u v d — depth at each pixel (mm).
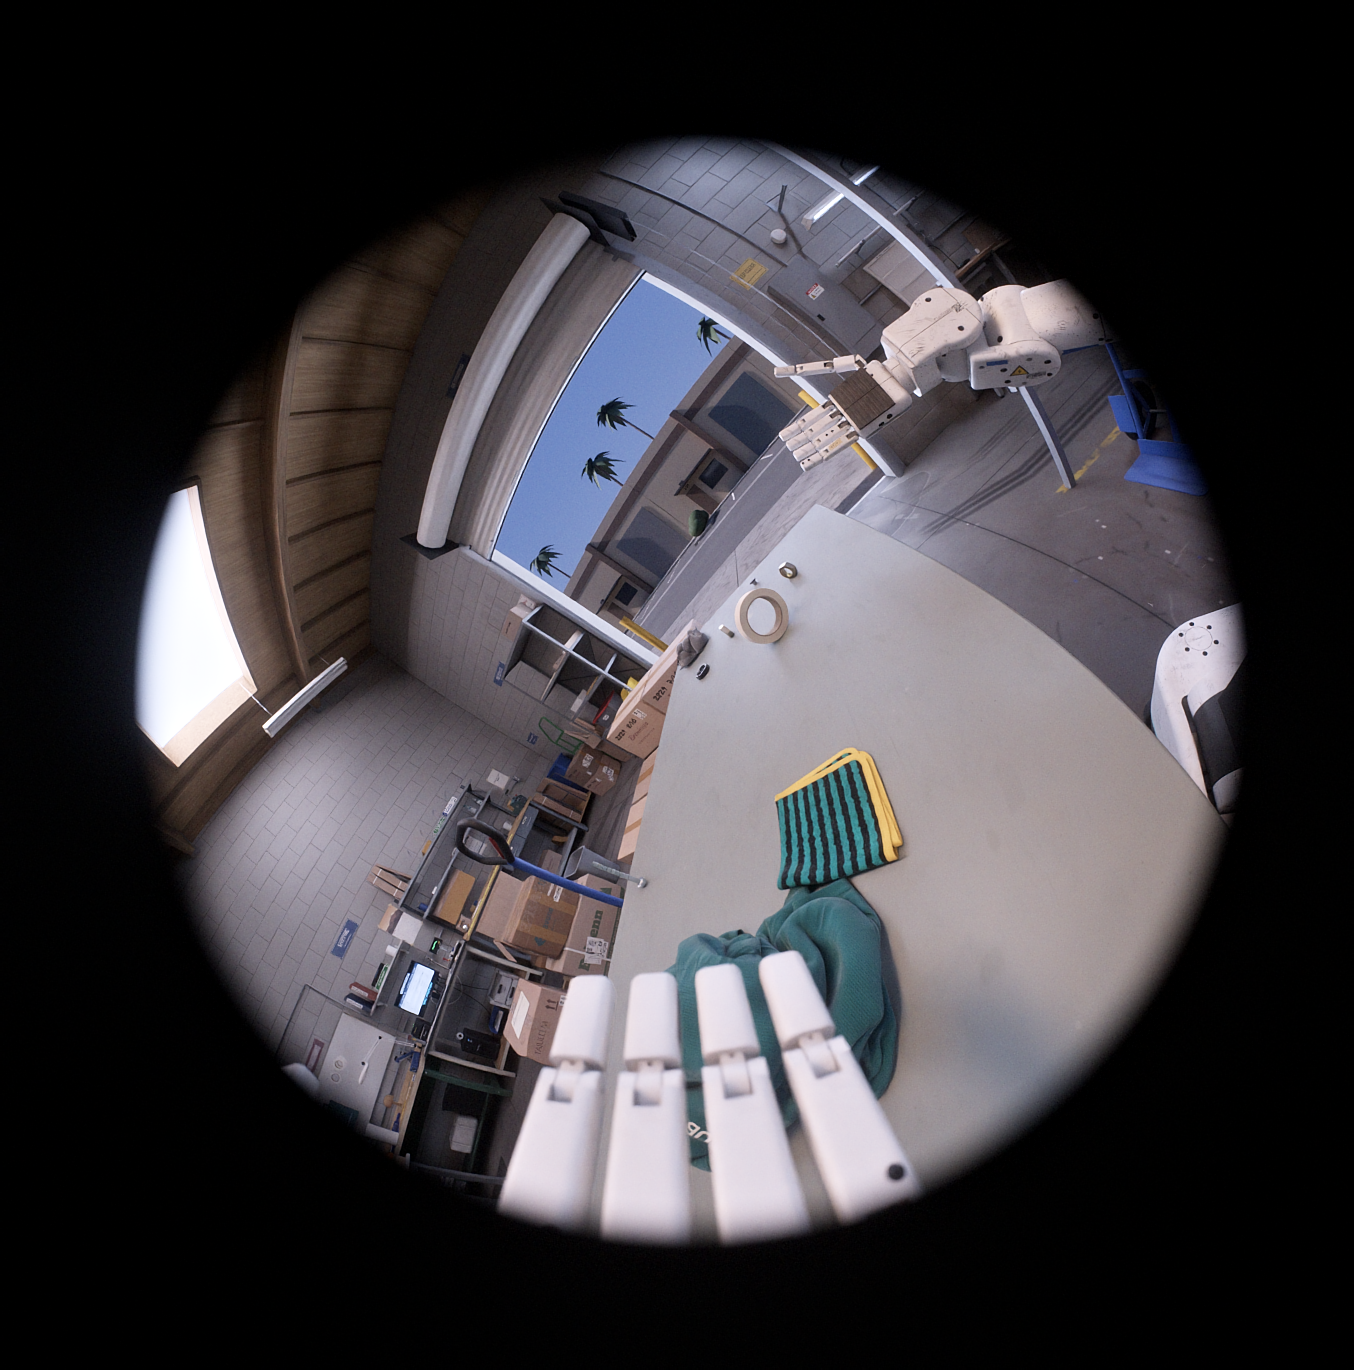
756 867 355
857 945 177
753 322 1509
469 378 1514
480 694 4179
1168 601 340
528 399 1916
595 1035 56
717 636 1004
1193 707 158
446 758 3836
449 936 2565
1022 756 175
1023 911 121
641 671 3640
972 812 191
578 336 1590
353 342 936
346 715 3079
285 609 1762
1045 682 178
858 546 554
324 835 2201
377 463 2071
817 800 329
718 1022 59
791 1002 61
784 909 254
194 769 1035
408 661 3935
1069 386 704
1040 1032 66
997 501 1090
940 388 1546
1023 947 108
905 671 325
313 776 2409
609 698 3550
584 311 1455
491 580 3059
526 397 1896
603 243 1075
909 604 367
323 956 1495
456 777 3788
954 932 152
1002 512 1045
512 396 1886
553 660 3664
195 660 1017
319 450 1375
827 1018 55
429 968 2052
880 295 1182
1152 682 366
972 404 1517
